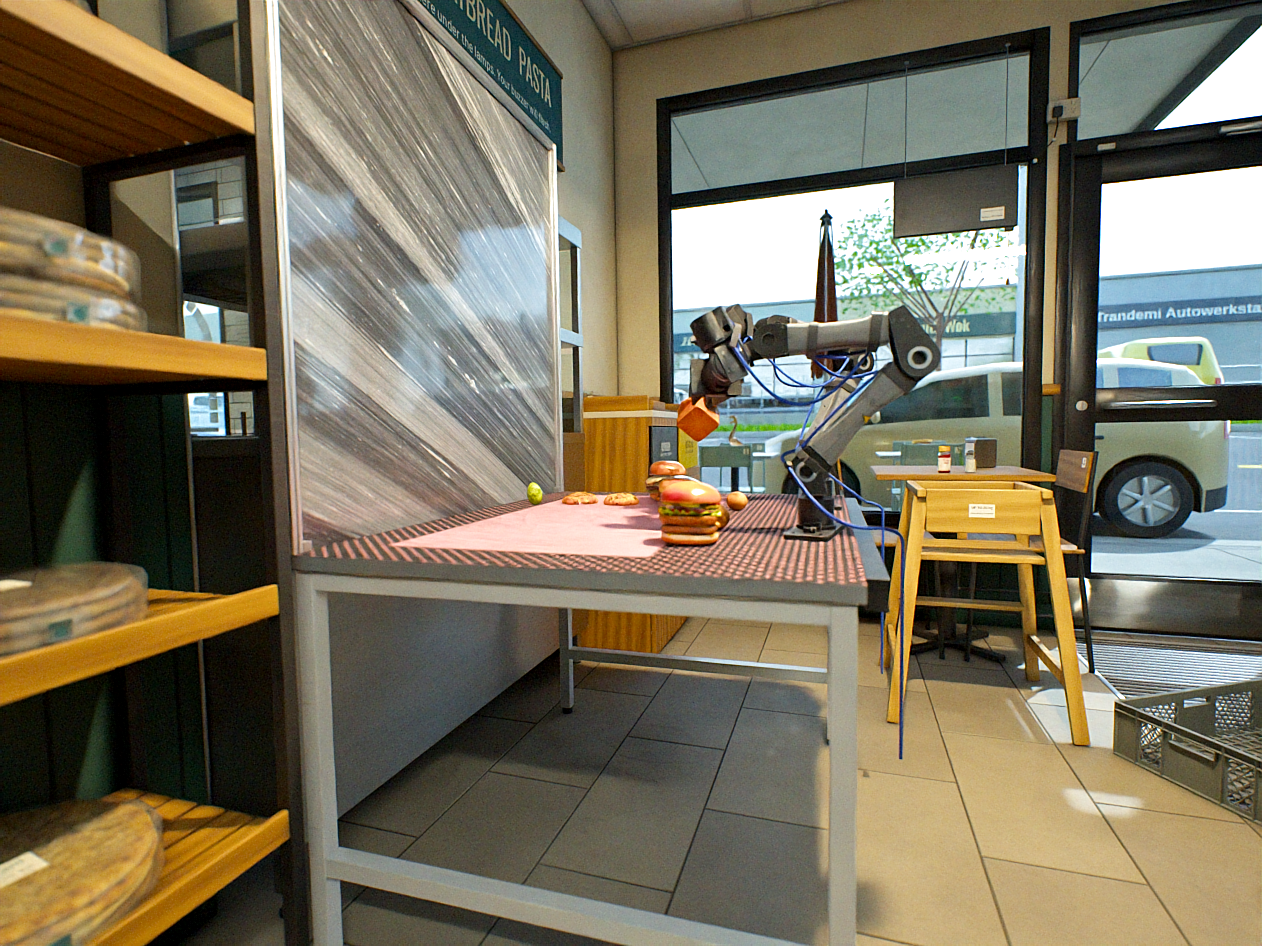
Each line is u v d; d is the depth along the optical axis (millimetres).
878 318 1095
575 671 2478
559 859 1386
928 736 1911
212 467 1185
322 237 1119
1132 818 1498
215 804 1238
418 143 1381
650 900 1260
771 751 1837
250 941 1174
